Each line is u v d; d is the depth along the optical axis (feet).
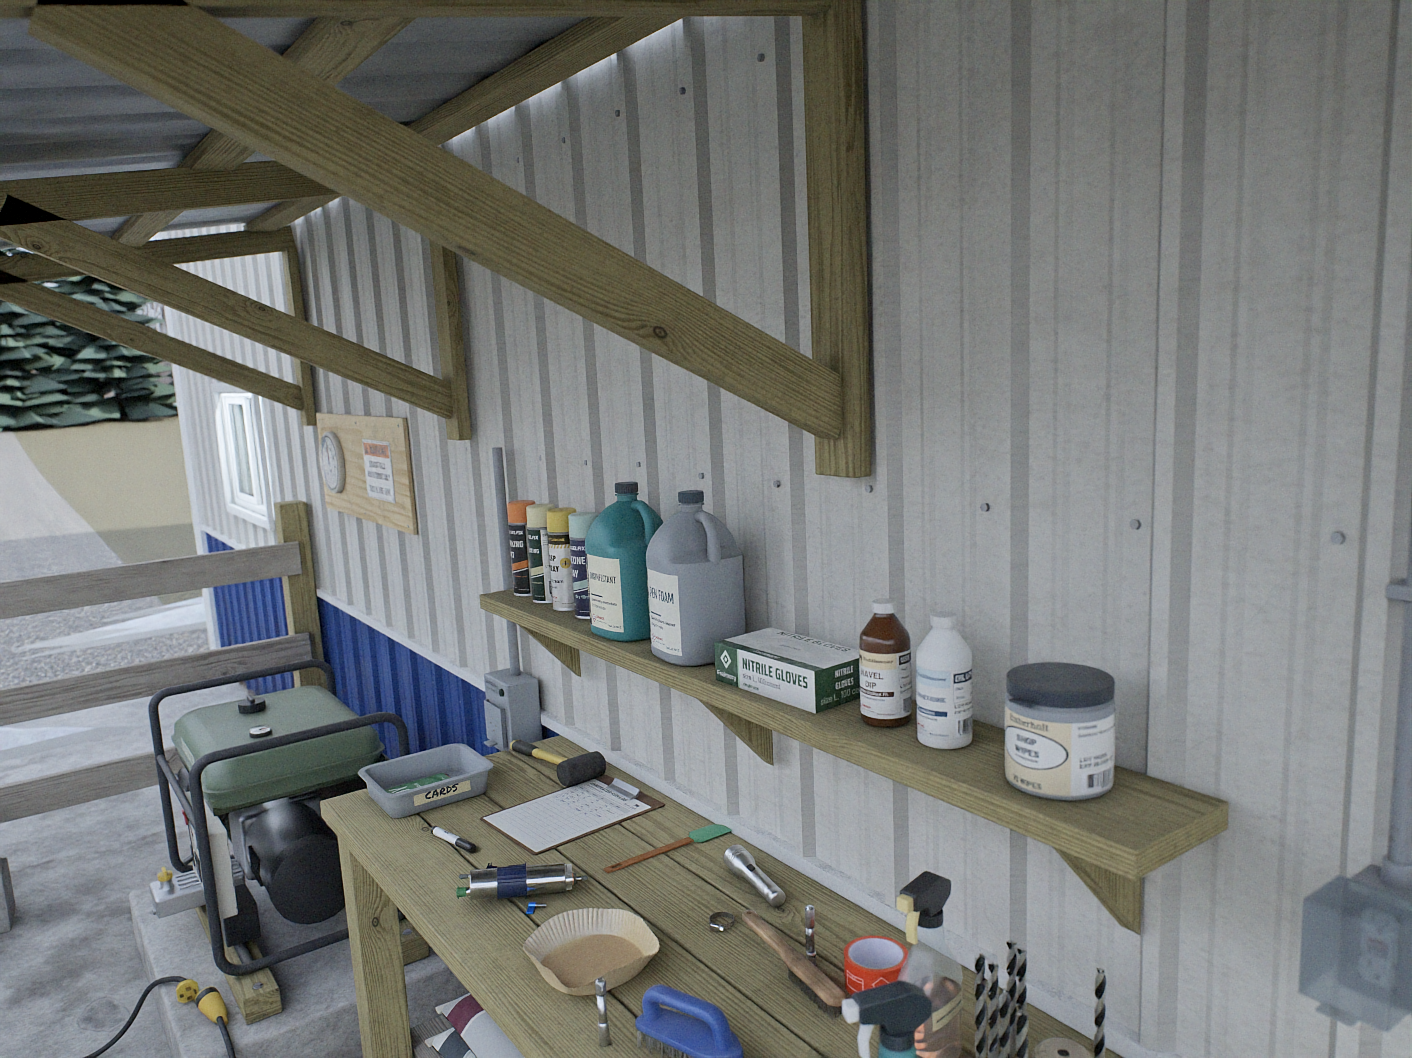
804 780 6.042
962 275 4.645
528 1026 4.810
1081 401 4.246
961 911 5.206
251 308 8.176
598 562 6.456
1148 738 4.137
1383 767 3.450
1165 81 3.716
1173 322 3.815
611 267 4.299
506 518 8.720
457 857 6.509
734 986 5.066
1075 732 3.864
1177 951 4.227
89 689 12.916
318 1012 8.904
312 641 14.553
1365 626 3.420
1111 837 3.629
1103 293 4.099
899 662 4.720
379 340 11.015
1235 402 3.722
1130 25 3.855
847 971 4.932
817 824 6.069
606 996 5.008
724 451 6.314
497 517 8.741
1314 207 3.424
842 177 4.902
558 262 4.158
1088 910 4.568
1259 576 3.747
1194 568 3.946
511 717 8.726
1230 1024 4.084
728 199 5.931
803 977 4.906
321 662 11.469
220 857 8.935
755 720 5.238
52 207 7.350
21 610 12.409
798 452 5.715
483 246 3.970
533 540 7.542
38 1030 9.806
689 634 5.814
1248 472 3.726
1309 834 3.727
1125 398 4.083
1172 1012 4.274
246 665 13.965
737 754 6.650
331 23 4.798
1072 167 4.132
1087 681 3.969
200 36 3.342
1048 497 4.442
